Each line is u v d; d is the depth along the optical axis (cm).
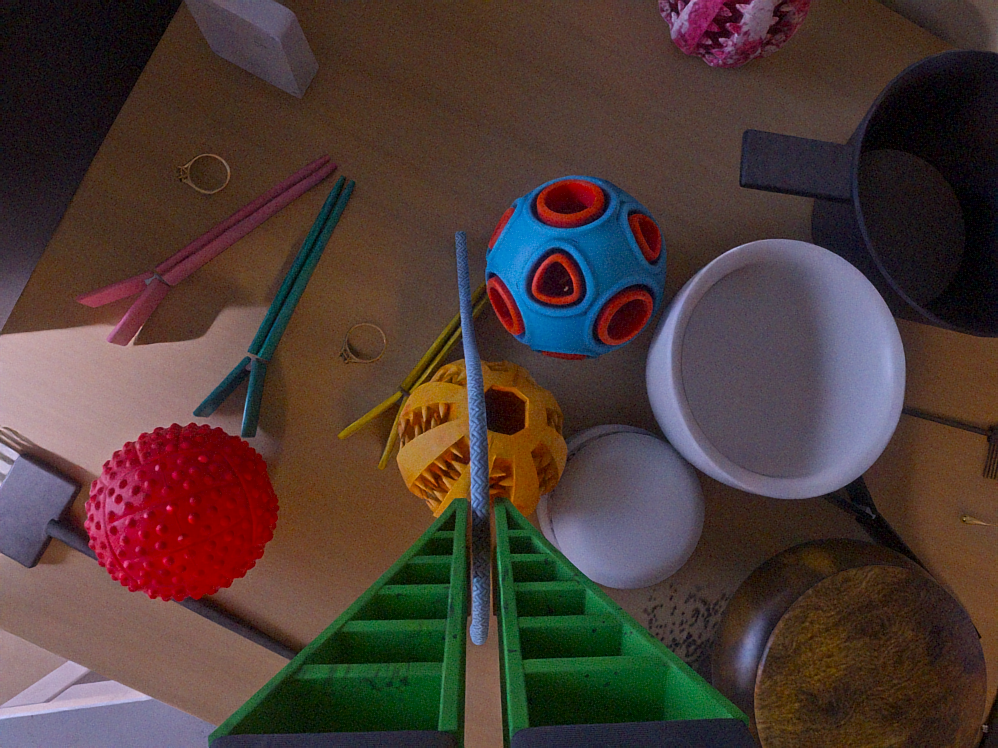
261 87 28.9
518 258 23.4
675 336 23.4
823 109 31.7
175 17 28.7
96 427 27.7
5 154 26.4
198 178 28.5
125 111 28.3
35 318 27.6
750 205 31.1
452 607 12.5
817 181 25.2
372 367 29.0
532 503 24.0
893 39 32.3
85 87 28.9
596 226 22.6
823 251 24.7
